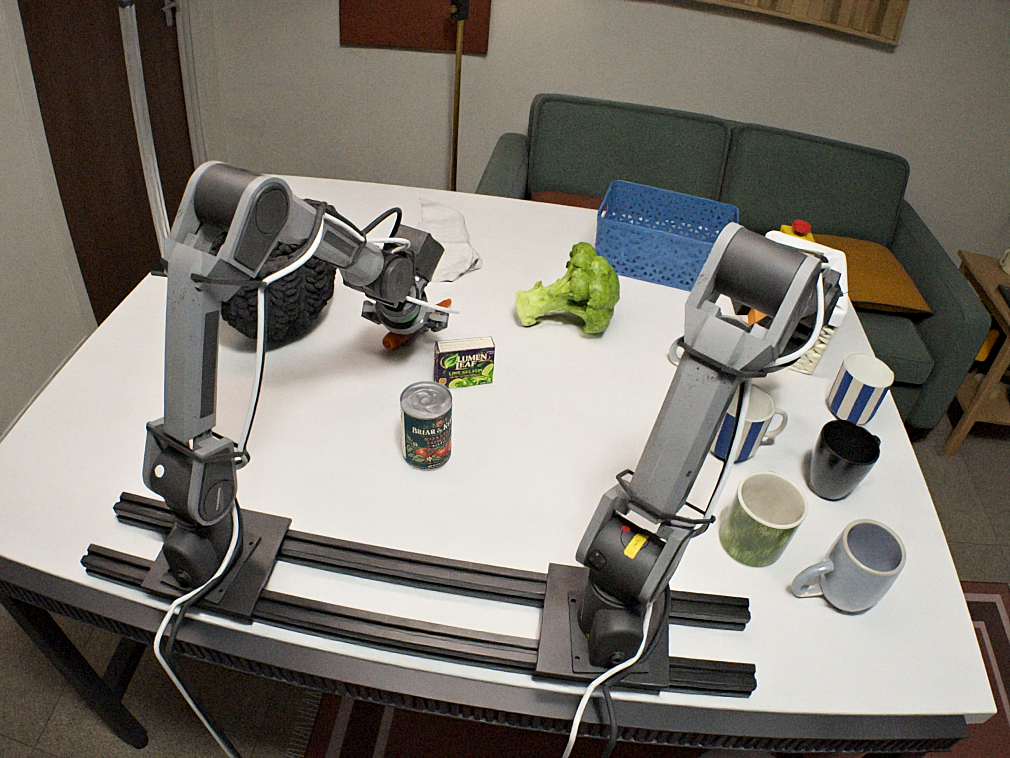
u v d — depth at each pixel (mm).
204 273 549
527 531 846
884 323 1954
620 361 1125
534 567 805
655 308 1256
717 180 2220
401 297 863
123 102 2166
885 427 1052
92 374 988
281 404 980
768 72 2476
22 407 1826
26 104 1599
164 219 1167
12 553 719
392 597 755
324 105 2770
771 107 2564
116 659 1170
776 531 772
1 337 1694
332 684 686
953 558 1811
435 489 885
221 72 2699
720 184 2225
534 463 936
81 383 970
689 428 551
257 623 708
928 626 761
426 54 2595
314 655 691
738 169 2181
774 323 518
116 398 953
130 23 922
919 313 2013
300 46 2608
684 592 757
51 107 1788
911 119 2490
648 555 604
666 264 1290
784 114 2573
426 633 698
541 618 752
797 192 2182
